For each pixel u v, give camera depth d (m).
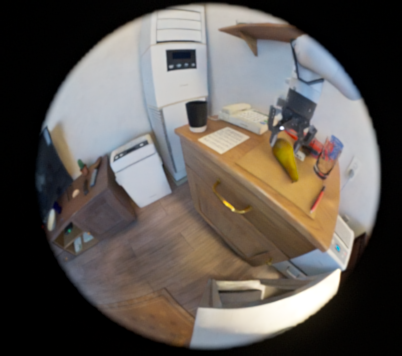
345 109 0.167
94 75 0.307
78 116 0.416
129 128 0.871
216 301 0.143
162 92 0.586
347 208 0.304
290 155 0.250
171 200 1.069
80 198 0.465
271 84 0.442
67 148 0.444
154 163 0.816
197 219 0.944
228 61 0.516
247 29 0.173
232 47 0.409
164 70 0.487
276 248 0.301
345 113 0.179
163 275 0.615
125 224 0.791
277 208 0.222
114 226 0.717
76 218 0.404
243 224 0.406
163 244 0.792
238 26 0.162
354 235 0.211
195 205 0.825
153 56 0.371
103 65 0.303
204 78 0.682
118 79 0.512
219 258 0.724
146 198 0.960
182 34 0.323
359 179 0.204
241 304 0.120
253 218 0.336
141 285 0.518
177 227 0.896
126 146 0.736
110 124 0.714
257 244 0.401
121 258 0.647
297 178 0.225
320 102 0.281
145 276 0.584
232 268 0.663
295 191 0.229
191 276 0.628
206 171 0.433
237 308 0.099
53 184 0.287
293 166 0.241
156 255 0.724
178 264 0.689
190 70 0.581
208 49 0.523
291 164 0.245
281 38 0.152
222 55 0.504
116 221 0.710
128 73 0.535
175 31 0.279
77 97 0.303
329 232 0.144
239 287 0.460
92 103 0.468
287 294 0.111
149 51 0.341
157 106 0.630
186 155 0.508
